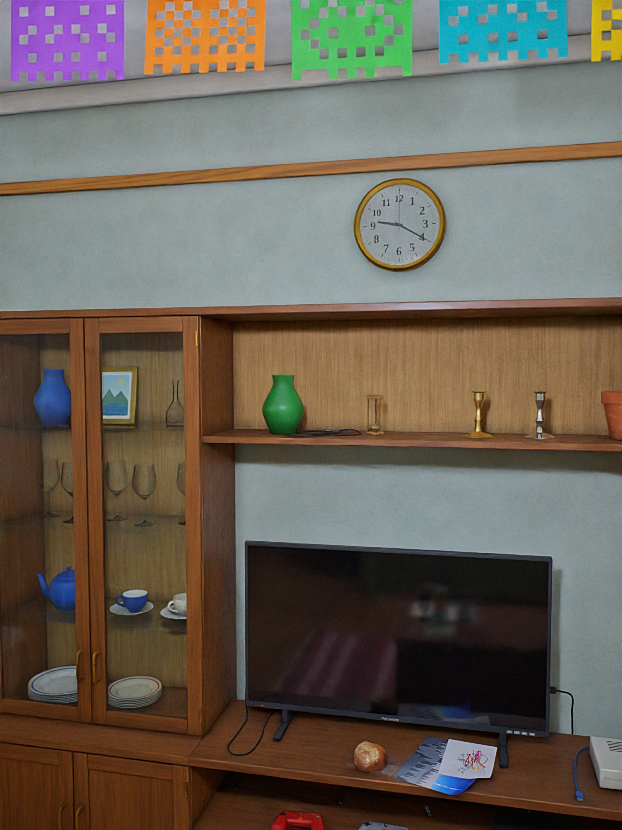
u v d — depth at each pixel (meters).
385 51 1.448
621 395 2.075
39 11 1.493
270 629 2.375
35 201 2.706
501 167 2.328
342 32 1.449
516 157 2.297
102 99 2.590
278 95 2.477
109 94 2.582
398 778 2.078
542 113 2.291
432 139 2.371
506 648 2.208
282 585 2.357
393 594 2.276
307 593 2.339
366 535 2.501
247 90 2.476
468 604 2.226
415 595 2.261
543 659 2.185
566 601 2.365
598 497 2.323
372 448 2.478
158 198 2.597
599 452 2.314
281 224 2.501
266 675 2.388
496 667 2.218
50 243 2.703
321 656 2.342
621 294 2.271
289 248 2.500
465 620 2.231
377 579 2.285
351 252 2.453
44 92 2.639
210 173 2.527
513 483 2.380
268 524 2.578
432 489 2.440
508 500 2.387
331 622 2.327
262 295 2.532
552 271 2.313
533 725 2.204
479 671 2.230
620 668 2.340
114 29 1.478
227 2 2.032
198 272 2.580
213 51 2.344
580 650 2.364
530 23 1.389
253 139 2.505
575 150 2.257
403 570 2.264
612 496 2.313
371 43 1.448
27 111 2.671
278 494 2.563
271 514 2.573
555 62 2.254
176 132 2.566
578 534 2.344
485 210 2.347
